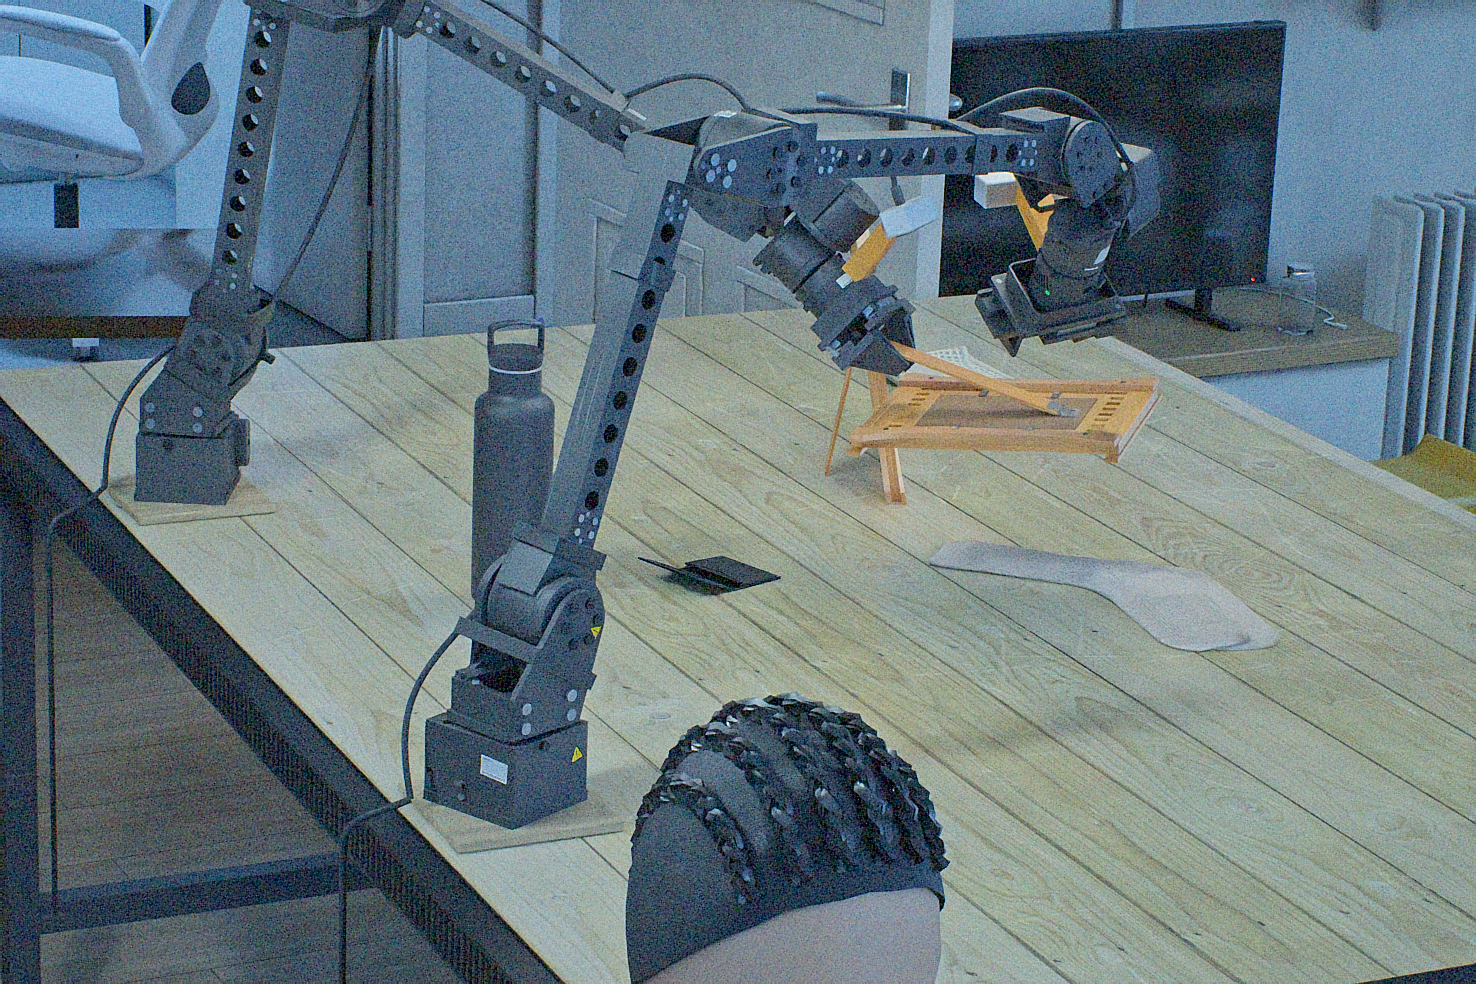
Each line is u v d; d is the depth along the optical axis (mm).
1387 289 6317
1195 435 4109
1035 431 3466
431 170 7455
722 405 4154
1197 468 3989
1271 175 6164
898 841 1842
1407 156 6569
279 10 3549
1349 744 3217
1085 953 2781
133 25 8835
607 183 5683
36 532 6349
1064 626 3484
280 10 3549
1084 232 3326
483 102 7466
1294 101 6425
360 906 4912
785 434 4054
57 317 5963
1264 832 3020
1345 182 6523
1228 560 3692
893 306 3548
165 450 3695
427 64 7388
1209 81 6055
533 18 7464
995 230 5948
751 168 2972
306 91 7629
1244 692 3332
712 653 3378
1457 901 2900
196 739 5461
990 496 3866
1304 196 6491
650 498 3816
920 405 3593
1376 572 3673
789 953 1822
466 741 2955
